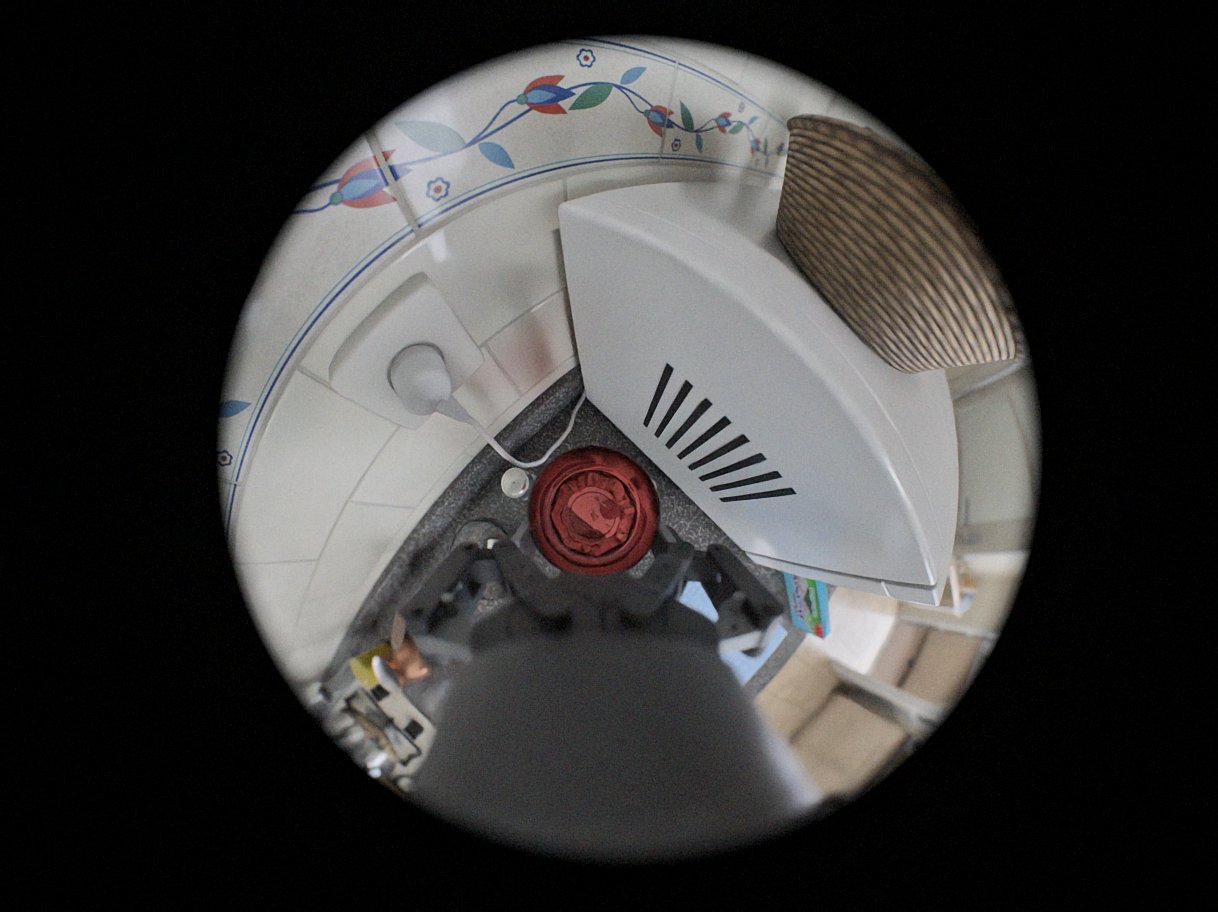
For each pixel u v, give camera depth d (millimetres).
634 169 104
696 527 311
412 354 88
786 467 117
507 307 151
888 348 64
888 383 71
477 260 100
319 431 68
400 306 69
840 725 540
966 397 372
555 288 172
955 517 62
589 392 298
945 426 79
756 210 108
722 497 220
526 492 227
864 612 1094
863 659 965
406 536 221
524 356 212
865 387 66
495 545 99
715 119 70
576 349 274
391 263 58
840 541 111
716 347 98
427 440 174
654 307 107
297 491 60
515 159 57
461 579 73
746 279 72
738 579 83
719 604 90
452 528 277
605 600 72
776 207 124
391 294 68
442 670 208
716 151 110
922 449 66
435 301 84
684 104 52
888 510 67
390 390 94
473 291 116
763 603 66
